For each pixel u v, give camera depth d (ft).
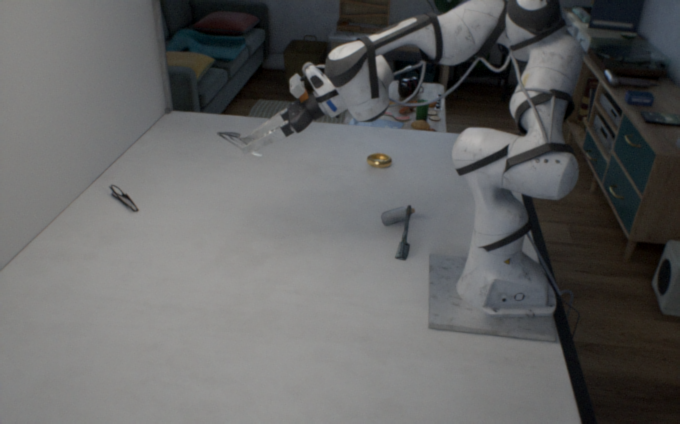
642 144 9.146
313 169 6.342
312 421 3.527
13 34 4.561
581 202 11.361
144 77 6.864
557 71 3.941
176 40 13.952
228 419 3.519
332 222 5.442
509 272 4.238
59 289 4.494
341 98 4.563
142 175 6.097
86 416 3.504
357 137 7.100
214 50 13.957
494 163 3.879
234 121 7.393
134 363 3.876
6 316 4.218
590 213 11.015
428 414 3.601
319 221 5.449
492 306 4.355
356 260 4.944
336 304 4.452
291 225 5.375
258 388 3.730
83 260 4.817
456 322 4.245
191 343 4.050
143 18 6.699
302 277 4.721
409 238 5.256
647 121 9.486
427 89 12.355
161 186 5.912
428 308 4.421
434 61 4.303
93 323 4.187
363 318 4.328
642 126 9.323
